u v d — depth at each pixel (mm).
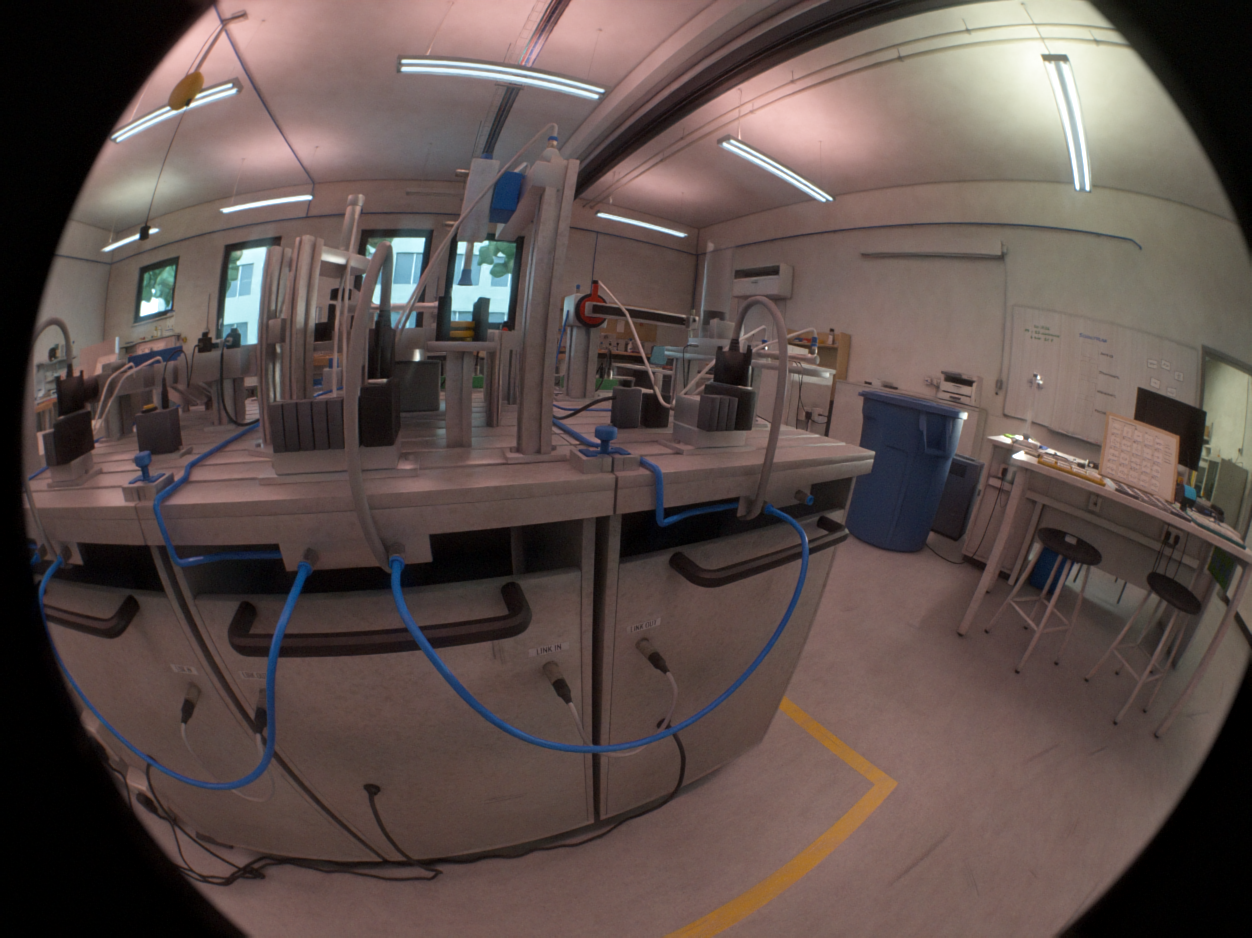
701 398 382
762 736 671
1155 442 636
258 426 315
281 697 193
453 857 394
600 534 348
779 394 340
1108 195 1192
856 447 521
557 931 286
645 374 6696
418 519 227
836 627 1297
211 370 255
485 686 306
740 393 388
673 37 1746
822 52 1639
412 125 2733
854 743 763
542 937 266
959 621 1252
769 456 355
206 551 176
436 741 289
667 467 333
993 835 329
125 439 171
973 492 2033
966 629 1133
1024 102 1062
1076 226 1699
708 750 564
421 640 171
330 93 1611
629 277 6556
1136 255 1157
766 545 452
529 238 5483
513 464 308
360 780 245
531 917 306
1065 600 1230
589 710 382
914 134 2300
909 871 342
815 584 552
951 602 1402
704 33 1509
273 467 198
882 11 828
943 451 1677
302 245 204
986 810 412
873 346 4259
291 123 1744
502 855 431
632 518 649
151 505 103
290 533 178
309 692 210
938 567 1743
